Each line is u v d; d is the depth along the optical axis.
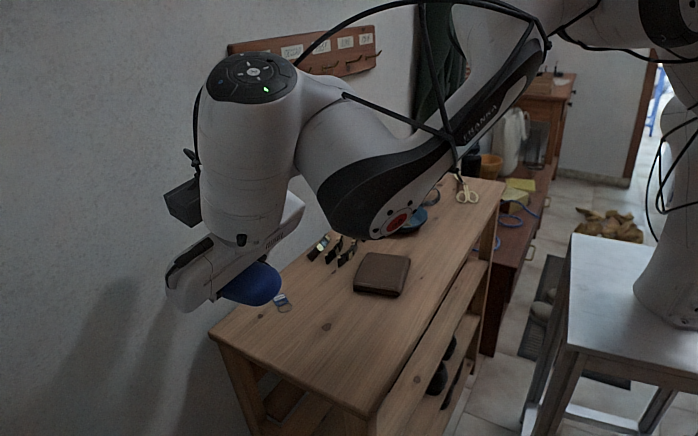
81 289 0.464
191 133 0.563
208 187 0.357
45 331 0.431
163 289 0.575
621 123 2.612
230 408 0.764
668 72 0.485
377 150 0.324
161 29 0.485
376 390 0.526
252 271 0.499
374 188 0.311
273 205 0.376
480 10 0.340
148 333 0.565
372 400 0.512
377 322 0.641
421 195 0.343
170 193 0.458
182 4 0.501
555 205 2.608
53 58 0.382
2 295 0.382
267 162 0.321
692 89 0.466
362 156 0.321
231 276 0.468
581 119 2.749
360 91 0.944
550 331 1.033
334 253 0.808
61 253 0.435
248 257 0.475
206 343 0.674
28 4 0.345
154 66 0.490
